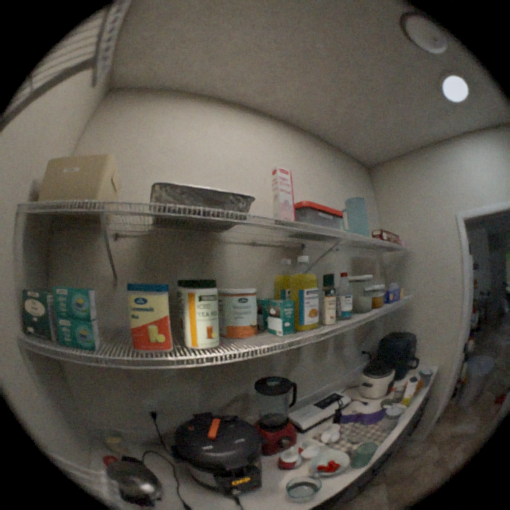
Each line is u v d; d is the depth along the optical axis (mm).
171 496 170
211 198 538
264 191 972
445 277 1015
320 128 1187
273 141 1054
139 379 570
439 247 1076
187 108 799
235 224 671
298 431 708
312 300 690
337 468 357
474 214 749
